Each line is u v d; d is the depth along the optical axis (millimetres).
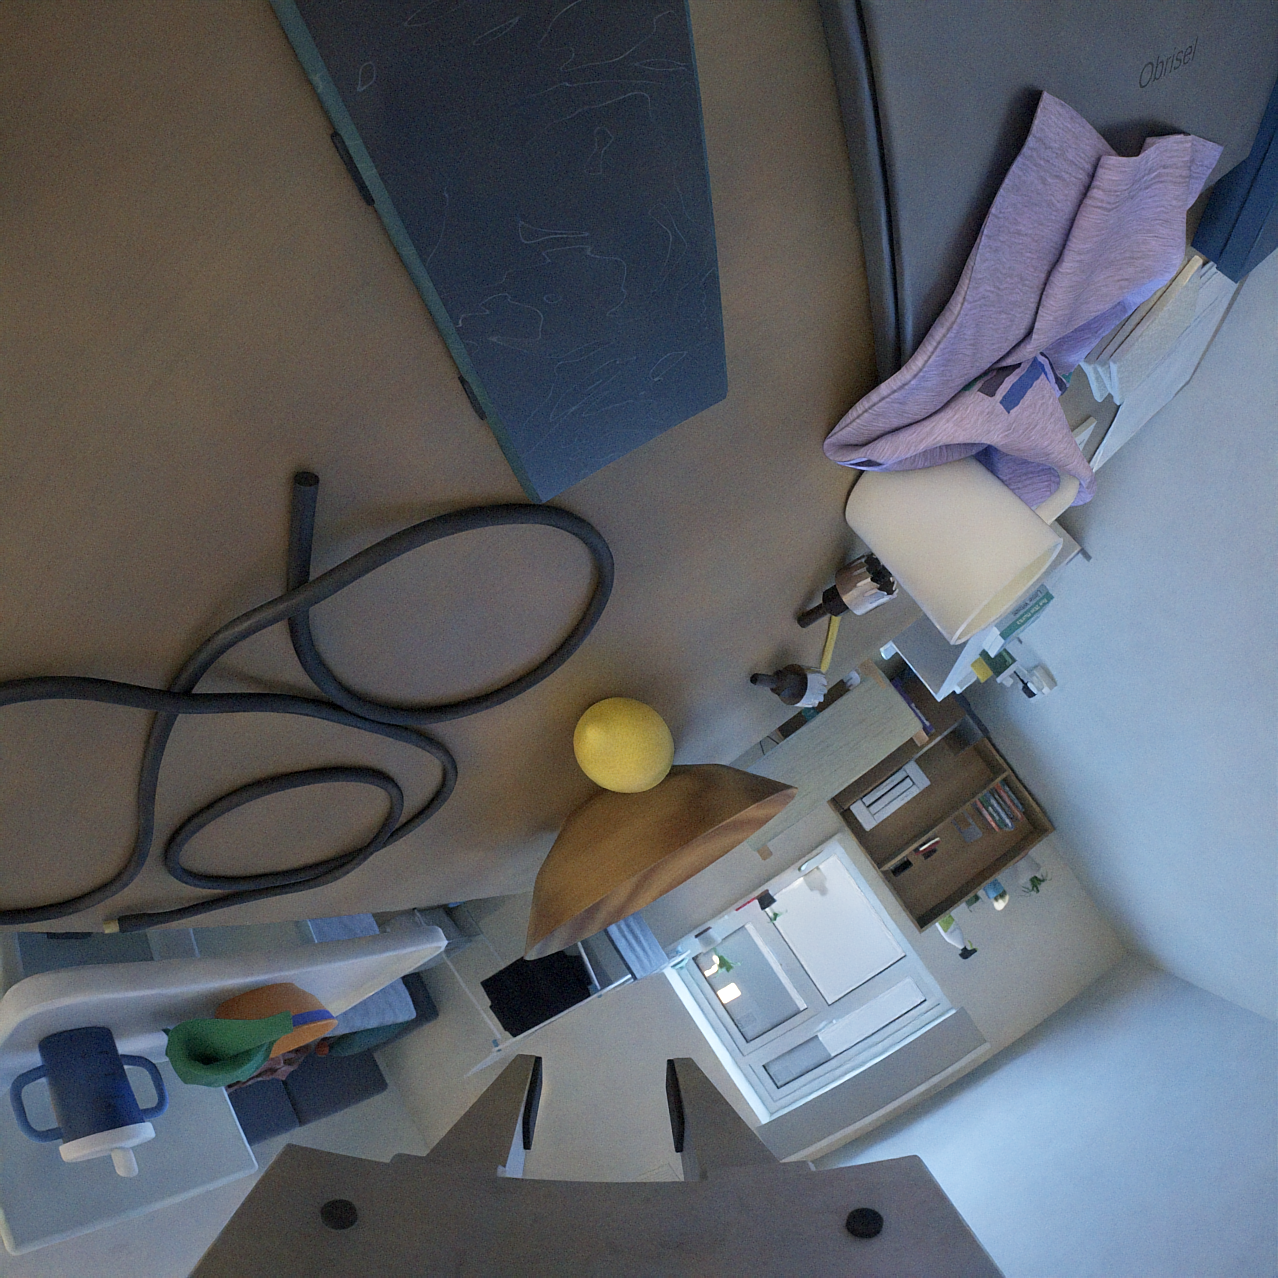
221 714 187
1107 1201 1093
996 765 2708
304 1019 410
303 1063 2757
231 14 55
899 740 1004
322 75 67
